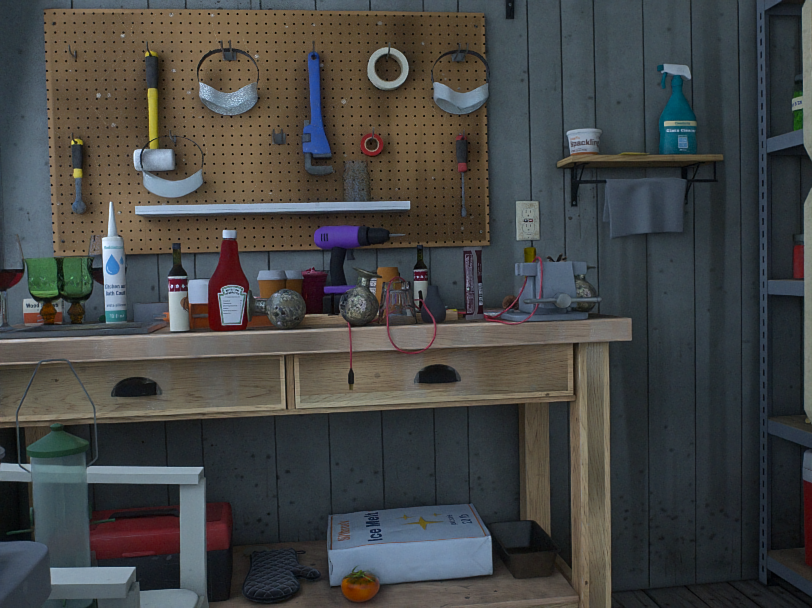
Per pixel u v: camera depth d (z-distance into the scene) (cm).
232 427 218.3
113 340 154.8
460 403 171.4
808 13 154.4
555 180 226.5
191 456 217.2
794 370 238.8
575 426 175.6
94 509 215.0
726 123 232.2
